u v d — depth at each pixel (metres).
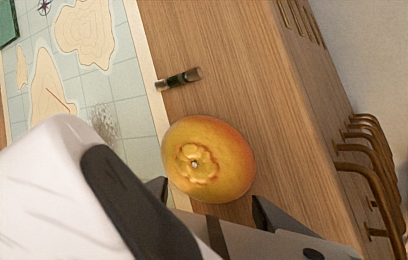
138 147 0.370
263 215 0.162
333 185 0.240
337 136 0.438
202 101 0.317
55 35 0.501
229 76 0.299
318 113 0.386
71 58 0.469
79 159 0.062
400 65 0.769
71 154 0.059
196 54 0.325
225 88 0.301
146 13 0.375
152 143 0.356
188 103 0.328
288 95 0.263
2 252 0.059
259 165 0.276
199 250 0.058
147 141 0.361
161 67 0.355
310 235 0.140
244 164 0.243
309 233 0.141
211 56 0.313
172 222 0.062
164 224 0.061
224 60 0.303
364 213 0.392
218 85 0.306
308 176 0.250
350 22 0.840
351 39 0.836
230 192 0.244
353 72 0.829
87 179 0.056
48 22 0.517
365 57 0.814
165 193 0.189
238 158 0.243
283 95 0.266
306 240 0.130
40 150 0.061
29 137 0.065
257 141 0.278
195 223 0.131
